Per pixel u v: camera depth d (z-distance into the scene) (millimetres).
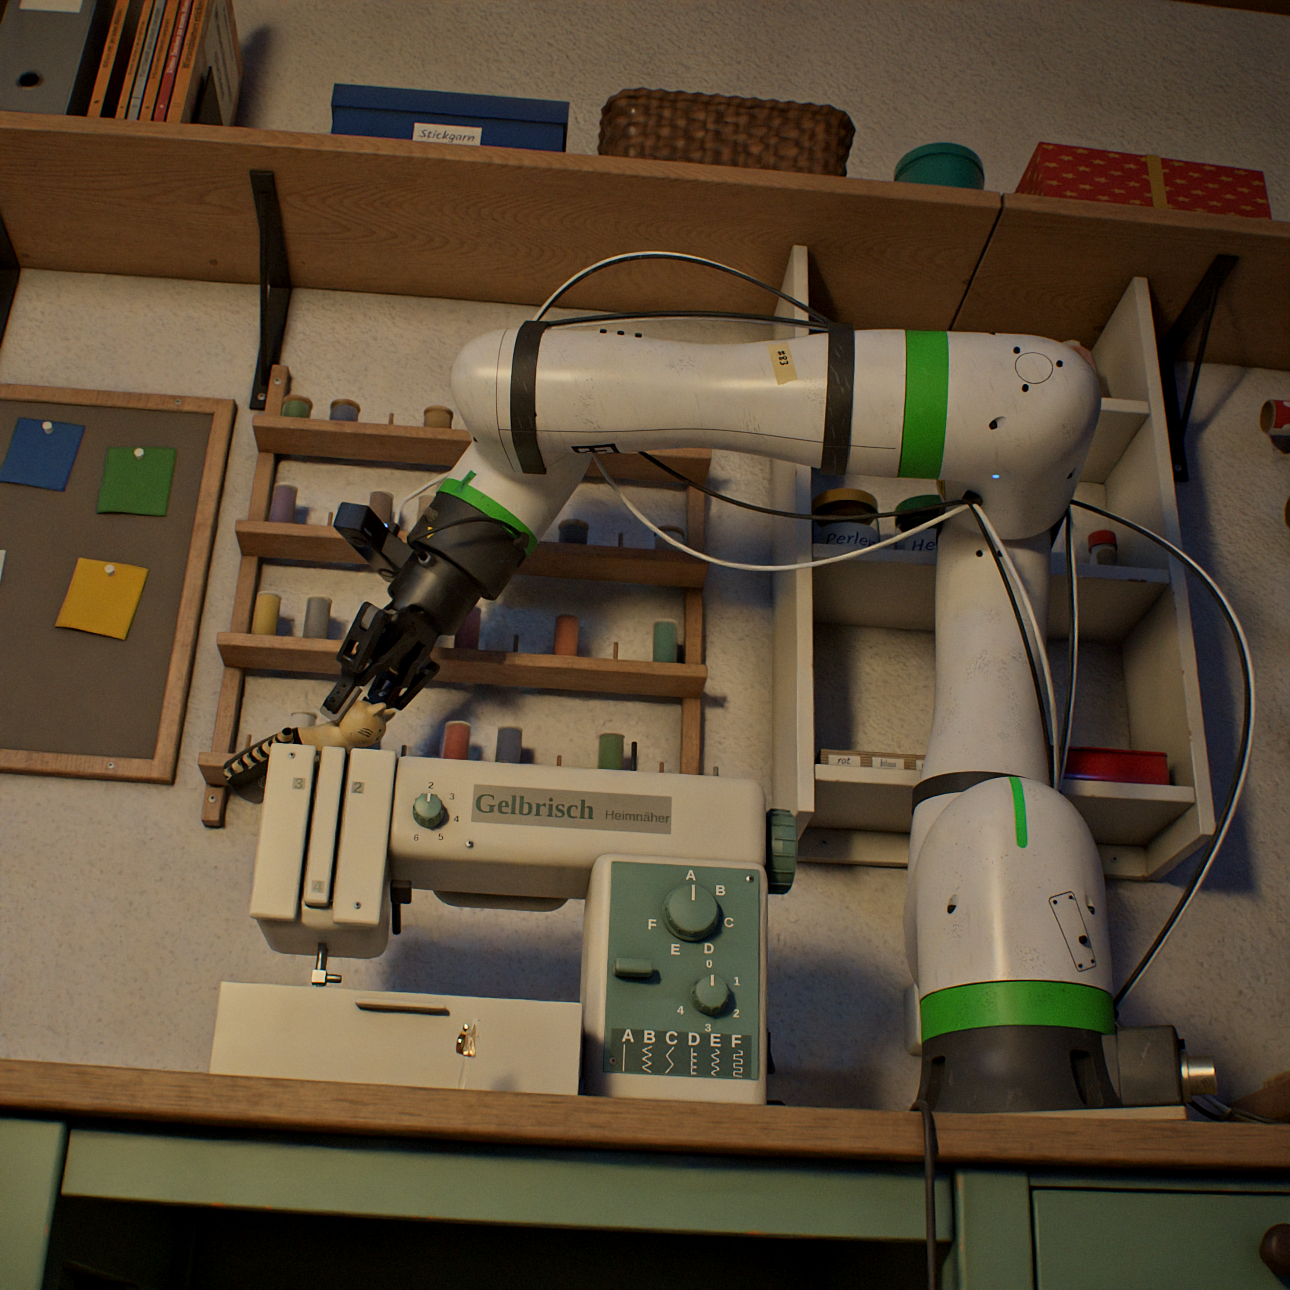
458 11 2063
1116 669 1736
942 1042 1108
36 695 1607
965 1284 929
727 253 1774
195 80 1710
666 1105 940
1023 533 1432
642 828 1232
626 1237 1390
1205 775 1526
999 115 2064
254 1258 1356
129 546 1686
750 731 1669
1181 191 1747
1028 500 1379
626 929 1188
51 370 1783
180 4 1740
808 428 1336
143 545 1688
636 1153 953
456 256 1794
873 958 1577
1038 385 1304
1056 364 1308
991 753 1370
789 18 2106
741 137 1735
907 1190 957
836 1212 948
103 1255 1098
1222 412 1894
